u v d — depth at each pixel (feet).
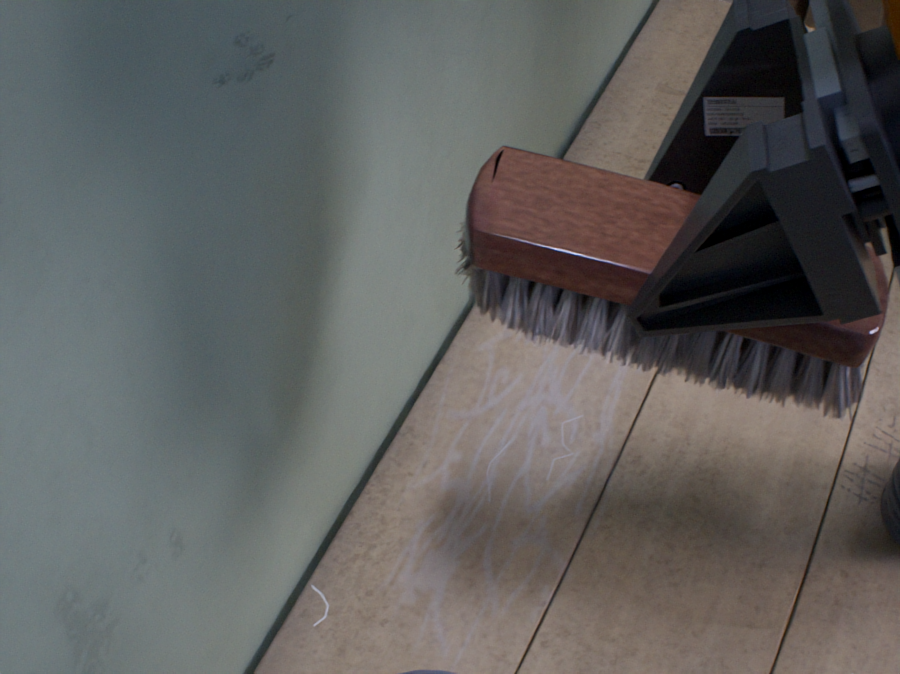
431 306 2.103
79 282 1.092
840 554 1.919
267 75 1.262
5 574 1.153
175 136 1.144
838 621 1.852
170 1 1.036
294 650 1.897
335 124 1.469
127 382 1.245
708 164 1.332
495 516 2.010
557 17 2.159
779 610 1.872
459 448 2.091
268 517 1.759
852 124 0.986
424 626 1.906
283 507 1.800
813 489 1.994
